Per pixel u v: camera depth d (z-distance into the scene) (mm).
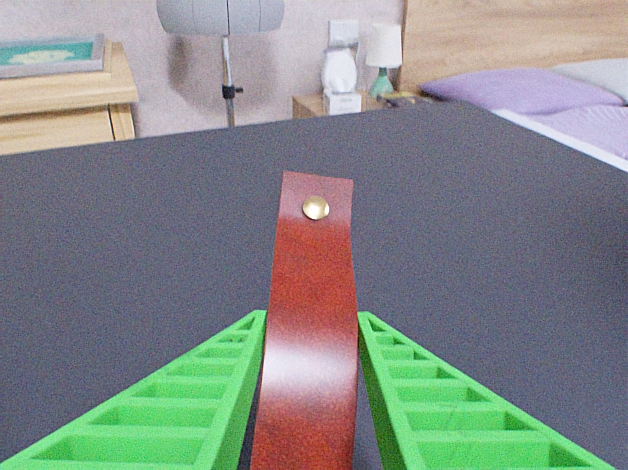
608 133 1480
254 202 413
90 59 1207
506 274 325
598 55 2316
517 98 1658
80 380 244
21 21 1443
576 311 292
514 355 260
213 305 296
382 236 366
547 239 364
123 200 415
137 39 1588
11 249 348
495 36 2044
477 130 576
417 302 299
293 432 133
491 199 420
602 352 262
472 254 346
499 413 91
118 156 500
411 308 294
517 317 287
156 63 1646
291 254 171
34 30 1467
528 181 453
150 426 83
